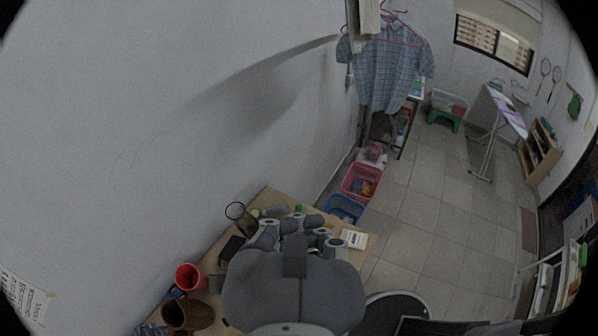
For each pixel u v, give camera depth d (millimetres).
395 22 567
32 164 117
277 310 84
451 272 1000
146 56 275
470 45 1340
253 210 765
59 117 160
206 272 595
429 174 1702
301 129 950
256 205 784
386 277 1142
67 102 167
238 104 559
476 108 1836
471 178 1543
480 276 856
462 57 1515
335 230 663
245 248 144
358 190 1681
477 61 1388
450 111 1938
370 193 1622
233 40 433
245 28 441
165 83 344
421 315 698
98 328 213
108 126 267
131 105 297
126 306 356
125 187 342
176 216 505
